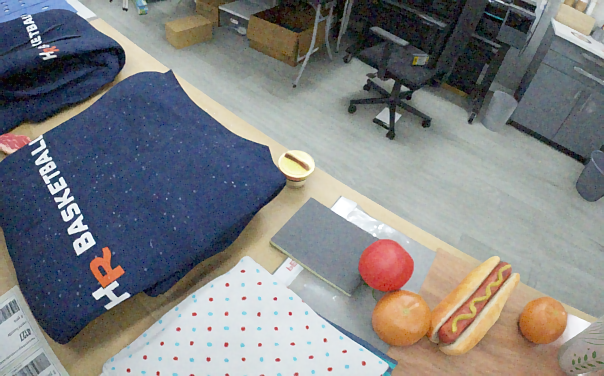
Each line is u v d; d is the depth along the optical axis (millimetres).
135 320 255
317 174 480
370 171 1706
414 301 285
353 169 1699
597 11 1922
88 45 526
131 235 276
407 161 1815
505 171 1863
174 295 291
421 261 380
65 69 522
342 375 236
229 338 249
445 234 1426
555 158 2052
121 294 232
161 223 295
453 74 2271
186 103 450
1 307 197
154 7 3040
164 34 2587
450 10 2050
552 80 1948
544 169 1931
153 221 294
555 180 1851
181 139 386
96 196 301
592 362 207
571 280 1223
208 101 577
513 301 334
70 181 305
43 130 427
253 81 2221
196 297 274
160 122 398
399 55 1937
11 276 233
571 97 1906
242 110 1944
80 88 503
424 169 1780
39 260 223
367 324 304
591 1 1854
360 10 3158
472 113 2215
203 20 2558
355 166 1720
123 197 309
